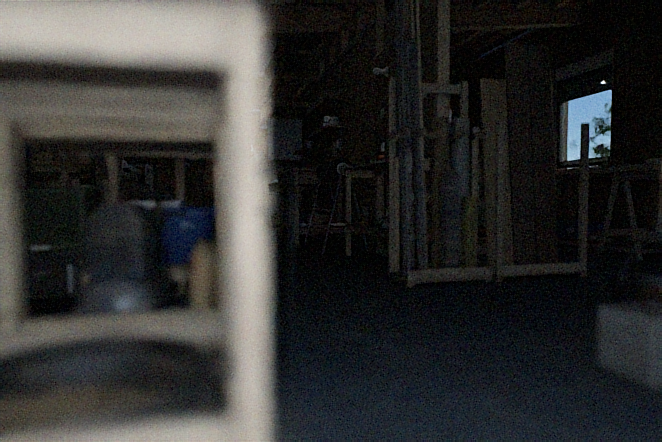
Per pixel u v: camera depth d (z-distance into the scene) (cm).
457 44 792.0
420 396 128.4
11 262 117.8
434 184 304.5
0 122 115.7
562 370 146.7
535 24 652.1
